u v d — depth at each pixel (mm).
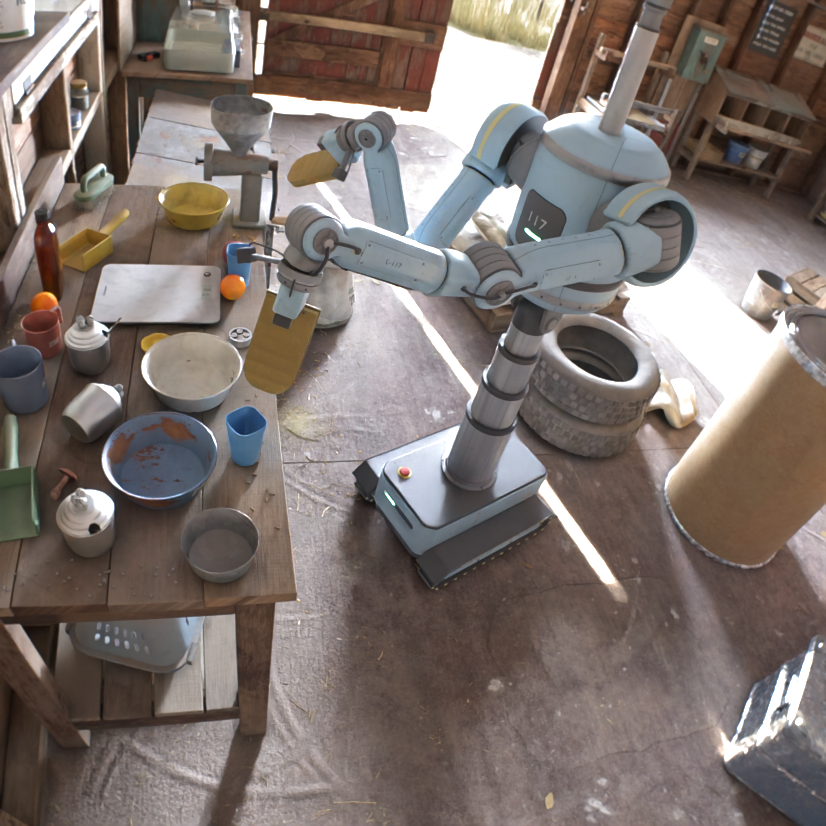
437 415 2601
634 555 2293
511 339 1683
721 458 2212
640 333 3428
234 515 1011
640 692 1892
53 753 1406
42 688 1131
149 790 1409
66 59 1617
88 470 1048
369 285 3168
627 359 2786
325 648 1797
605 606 2104
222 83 2695
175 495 1051
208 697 1400
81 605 879
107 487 1034
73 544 895
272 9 4289
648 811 1619
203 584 983
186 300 1395
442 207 1482
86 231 1485
